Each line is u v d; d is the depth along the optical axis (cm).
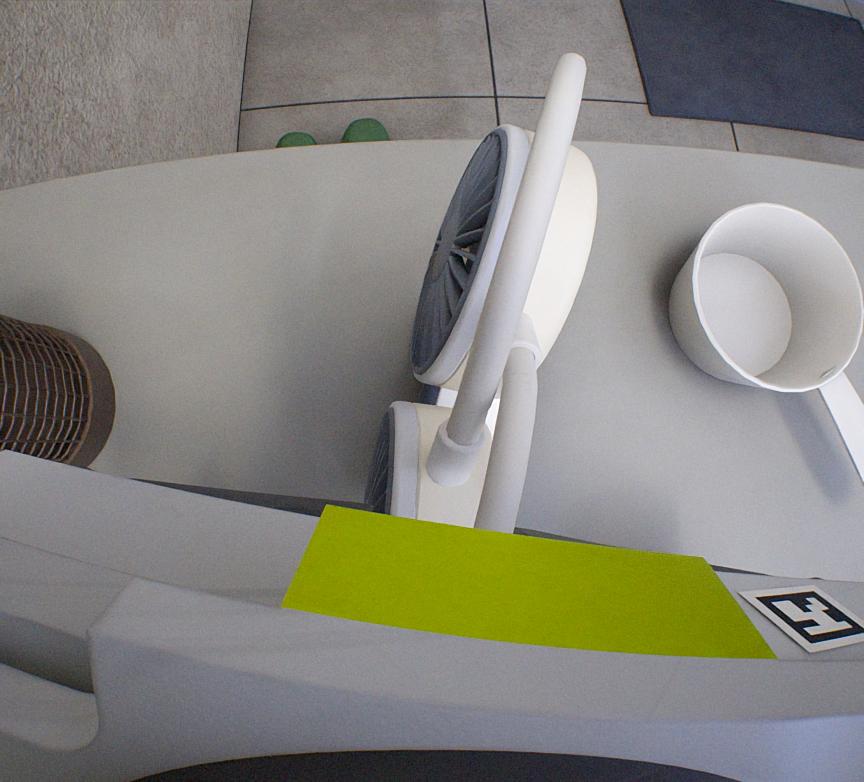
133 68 65.1
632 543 25.0
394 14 118.0
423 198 25.7
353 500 25.0
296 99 116.5
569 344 25.4
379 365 25.3
